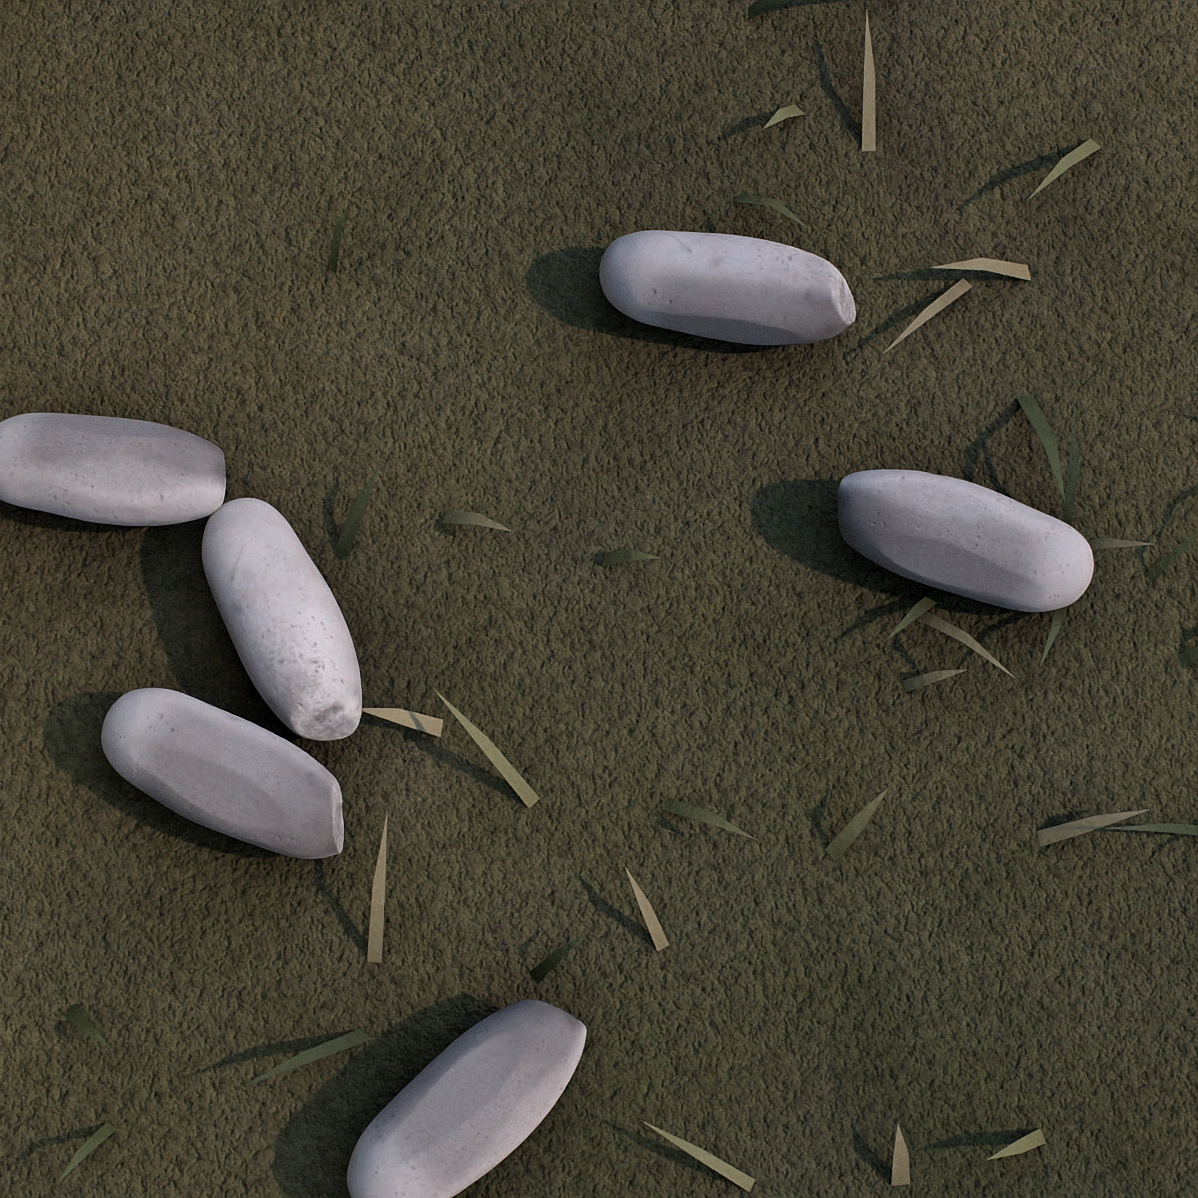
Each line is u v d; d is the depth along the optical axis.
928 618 0.712
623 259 0.717
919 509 0.694
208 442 0.703
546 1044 0.656
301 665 0.679
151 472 0.692
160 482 0.692
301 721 0.683
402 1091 0.660
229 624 0.692
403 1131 0.648
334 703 0.682
